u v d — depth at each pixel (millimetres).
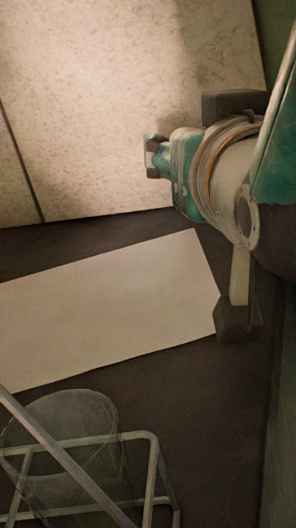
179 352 537
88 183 709
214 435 466
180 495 435
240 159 410
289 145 307
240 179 396
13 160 709
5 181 723
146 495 371
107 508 338
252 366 507
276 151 318
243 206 368
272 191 332
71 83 659
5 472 483
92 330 582
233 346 528
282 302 580
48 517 445
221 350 528
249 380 497
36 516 445
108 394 519
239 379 500
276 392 509
